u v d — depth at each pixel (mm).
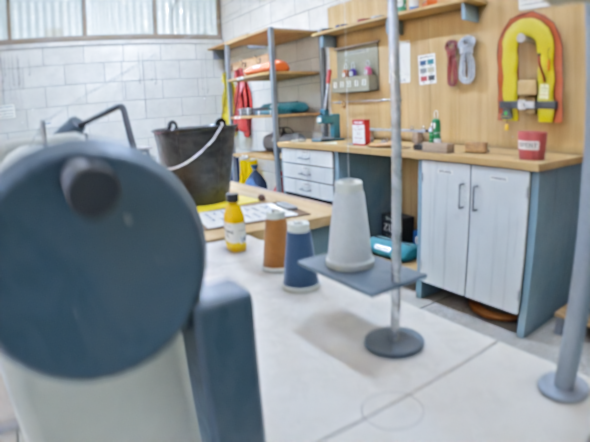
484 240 2144
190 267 245
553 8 2096
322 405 460
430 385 482
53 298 207
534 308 2053
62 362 212
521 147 1956
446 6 2520
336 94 3757
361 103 3520
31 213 195
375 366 530
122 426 303
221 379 263
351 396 473
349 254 598
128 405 304
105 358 226
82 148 204
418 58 2955
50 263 204
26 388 261
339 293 756
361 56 3408
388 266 612
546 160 1933
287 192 3685
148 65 4964
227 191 1582
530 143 1912
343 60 3592
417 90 3020
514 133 2462
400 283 551
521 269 1986
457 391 465
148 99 5041
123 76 4827
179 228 238
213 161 1487
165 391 319
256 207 1445
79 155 201
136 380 305
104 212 163
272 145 4317
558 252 2107
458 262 2304
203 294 262
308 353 569
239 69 4941
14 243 193
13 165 191
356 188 591
